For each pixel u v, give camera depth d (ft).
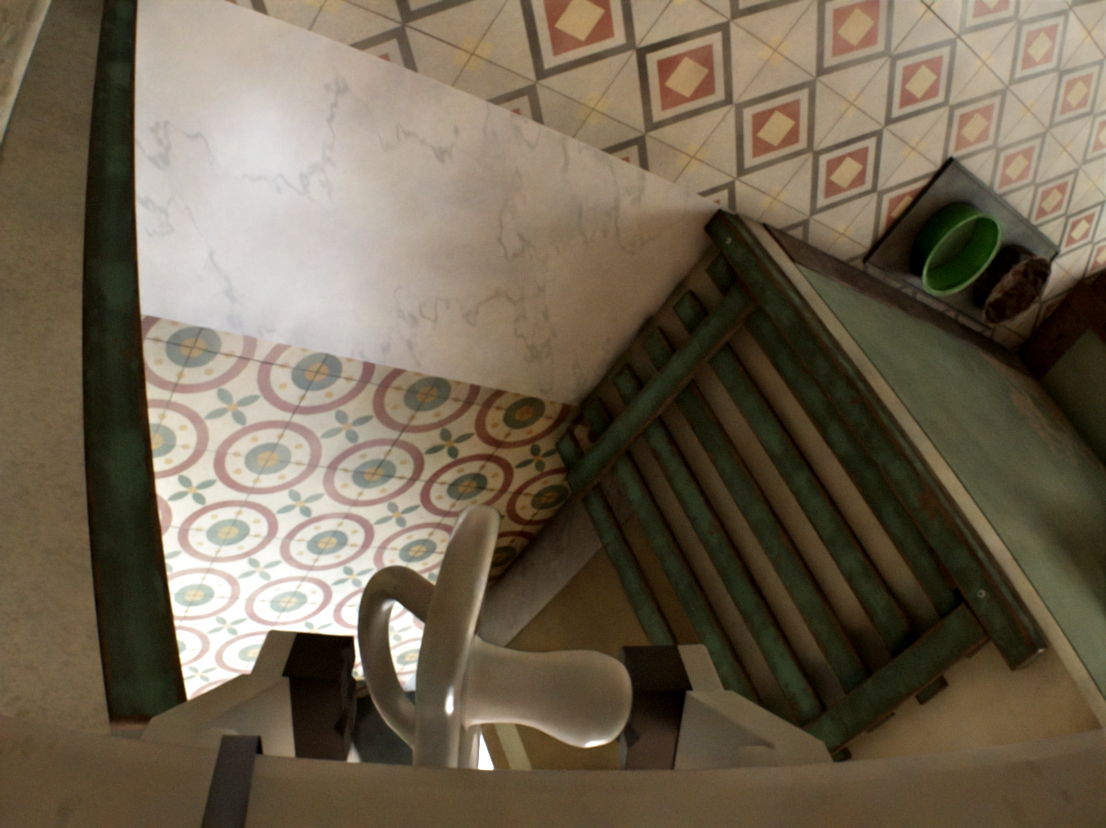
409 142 3.790
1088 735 0.369
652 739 0.471
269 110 3.433
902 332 5.106
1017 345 7.102
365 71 3.473
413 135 3.773
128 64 2.356
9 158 1.746
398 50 3.460
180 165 3.444
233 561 5.366
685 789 0.339
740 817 0.323
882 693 3.556
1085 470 5.771
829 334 4.243
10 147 1.772
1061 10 4.516
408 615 6.543
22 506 1.228
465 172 4.009
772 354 4.381
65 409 1.408
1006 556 3.526
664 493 4.877
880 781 0.343
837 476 4.082
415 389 4.887
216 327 4.094
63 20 2.288
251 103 3.380
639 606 4.695
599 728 0.451
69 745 0.321
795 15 3.996
